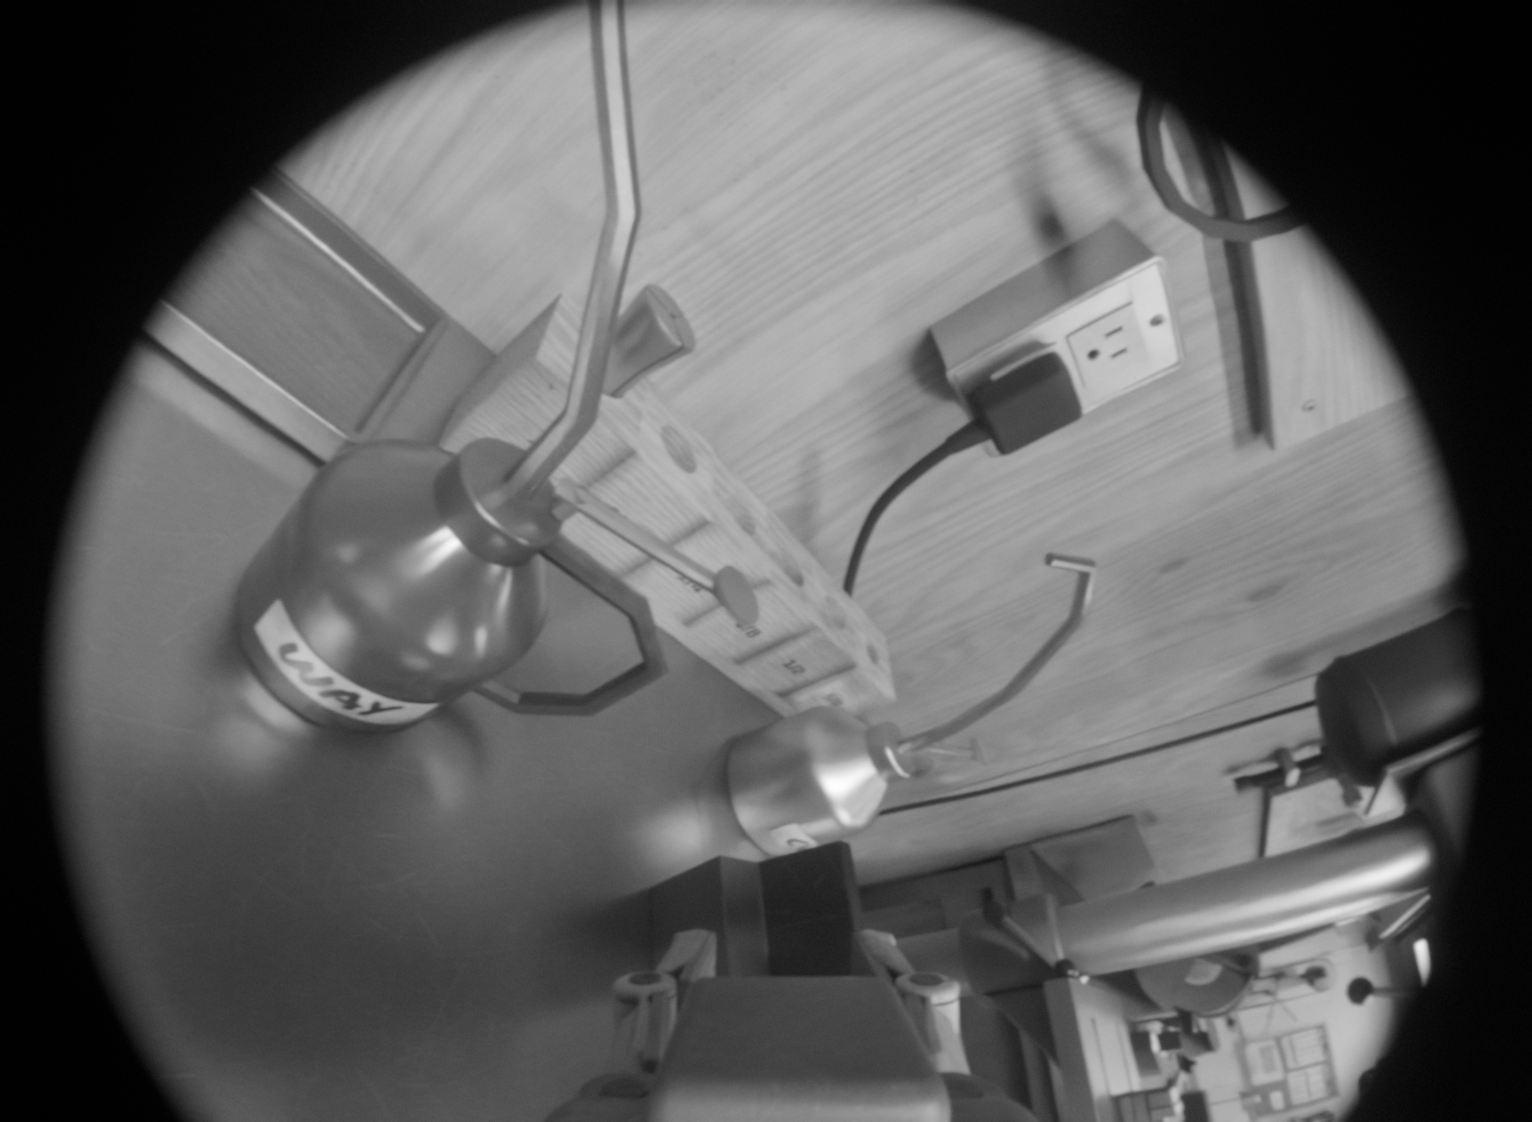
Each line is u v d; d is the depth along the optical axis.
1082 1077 0.453
